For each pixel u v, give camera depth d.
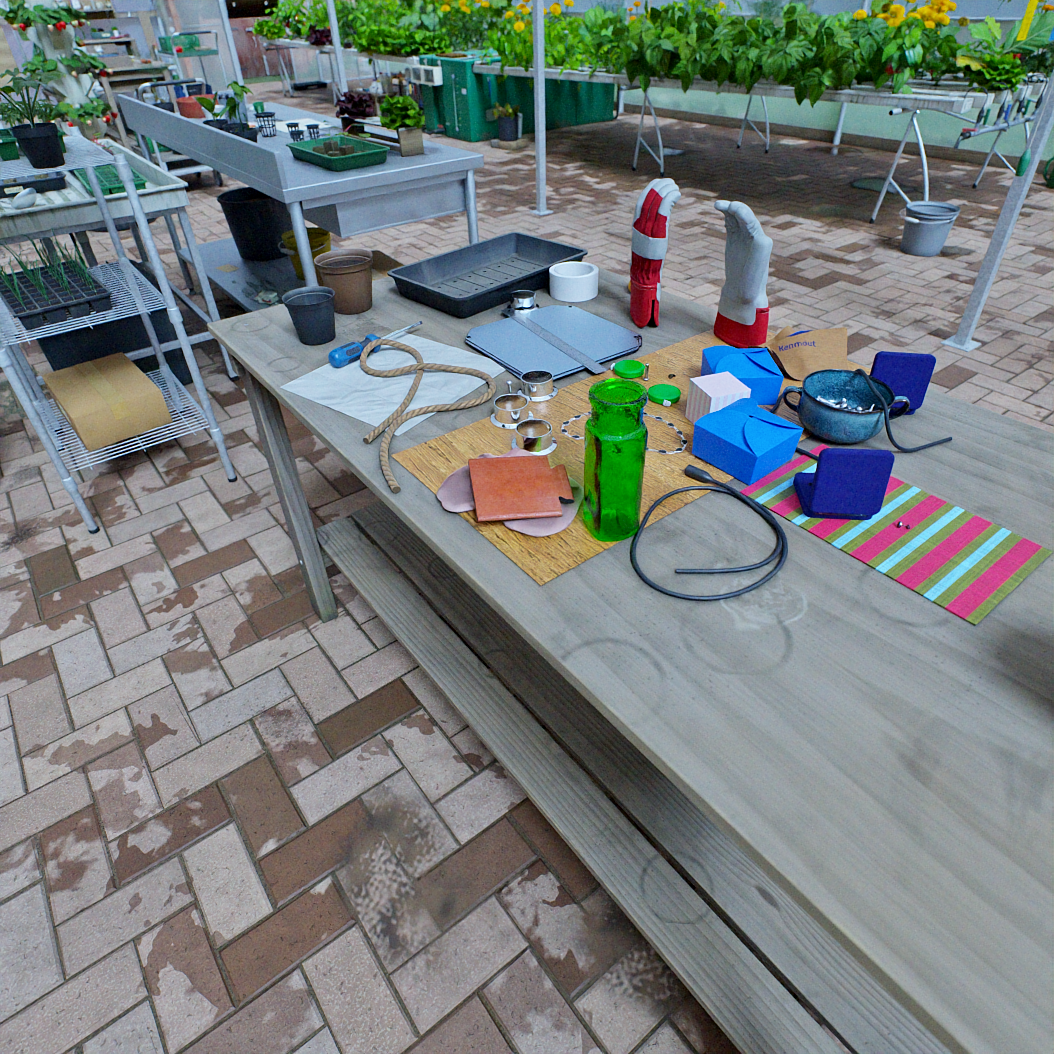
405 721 1.566
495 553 0.793
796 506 0.843
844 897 0.489
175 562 2.021
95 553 2.069
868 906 0.483
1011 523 0.811
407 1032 1.100
